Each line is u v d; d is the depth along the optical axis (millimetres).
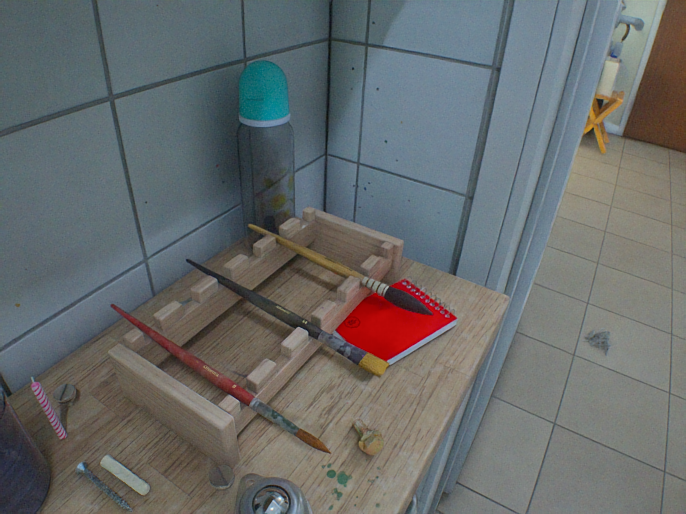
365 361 338
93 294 385
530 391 1446
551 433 1321
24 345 341
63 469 295
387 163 593
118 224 384
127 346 326
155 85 369
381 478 306
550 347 1608
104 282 391
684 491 1161
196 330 378
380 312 426
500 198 520
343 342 348
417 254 635
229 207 502
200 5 376
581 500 1149
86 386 353
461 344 412
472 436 1005
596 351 1597
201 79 407
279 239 441
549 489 1175
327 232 487
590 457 1254
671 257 2119
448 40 479
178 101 394
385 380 376
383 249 443
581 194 2609
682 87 3113
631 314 1768
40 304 343
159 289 452
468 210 563
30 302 335
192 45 384
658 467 1224
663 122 3290
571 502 1145
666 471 1213
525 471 1218
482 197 532
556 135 546
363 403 356
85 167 340
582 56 490
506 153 492
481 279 585
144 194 397
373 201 632
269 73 404
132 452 311
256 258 425
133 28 332
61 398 326
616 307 1800
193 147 427
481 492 1168
